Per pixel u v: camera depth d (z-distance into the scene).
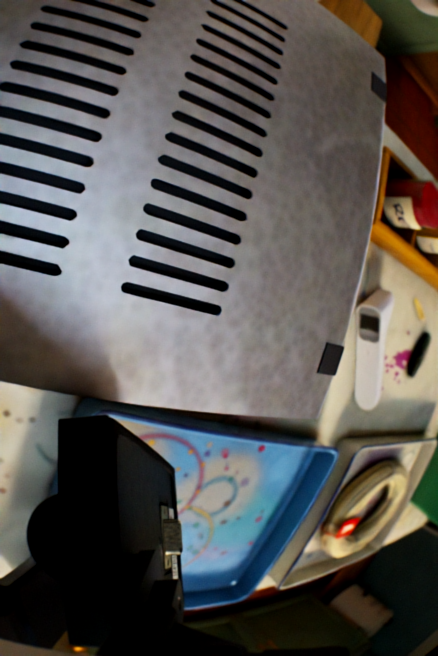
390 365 0.480
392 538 0.679
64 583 0.092
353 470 0.495
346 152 0.161
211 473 0.387
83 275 0.129
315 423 0.439
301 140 0.150
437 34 0.887
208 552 0.417
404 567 1.878
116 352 0.138
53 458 0.325
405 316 0.476
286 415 0.175
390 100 1.493
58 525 0.106
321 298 0.169
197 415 0.370
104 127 0.121
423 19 0.854
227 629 1.500
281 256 0.156
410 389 0.522
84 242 0.127
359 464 0.498
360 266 0.176
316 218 0.160
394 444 0.467
